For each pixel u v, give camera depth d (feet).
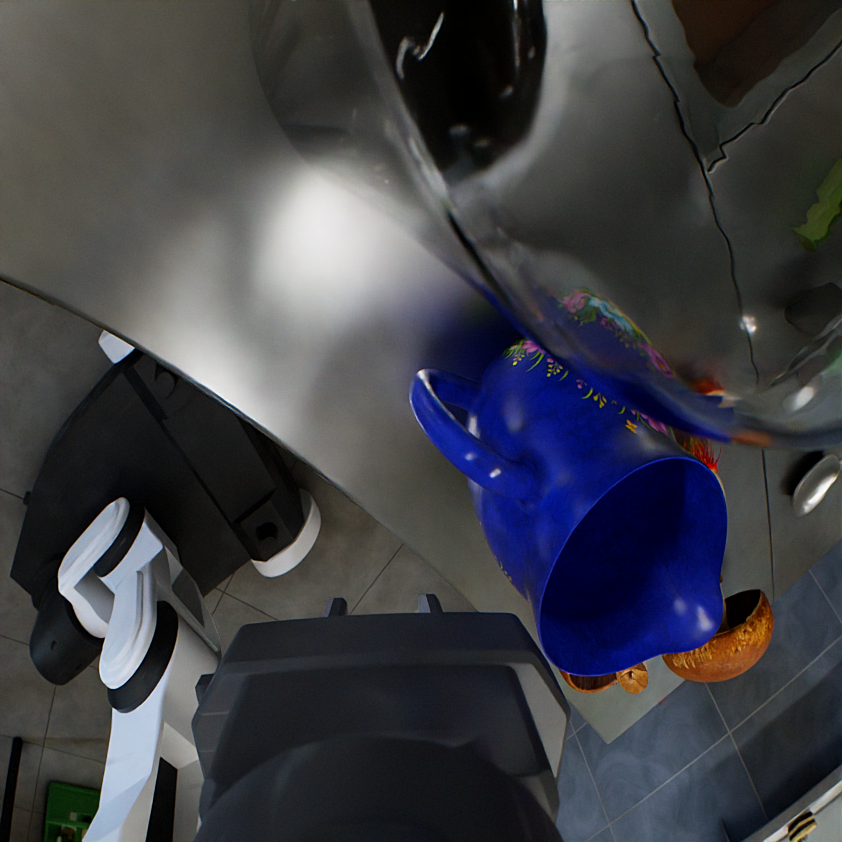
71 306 0.449
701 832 4.198
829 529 1.018
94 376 2.521
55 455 2.381
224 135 0.355
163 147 0.344
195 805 2.021
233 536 3.250
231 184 0.404
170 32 0.240
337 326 0.581
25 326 2.081
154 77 0.275
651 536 0.648
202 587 3.500
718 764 4.121
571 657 0.669
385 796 0.201
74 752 5.196
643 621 0.655
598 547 0.742
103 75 0.251
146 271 0.454
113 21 0.208
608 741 1.747
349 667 0.409
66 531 2.783
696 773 4.304
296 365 0.612
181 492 2.879
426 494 0.834
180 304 0.502
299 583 4.391
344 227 0.476
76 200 0.352
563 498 0.482
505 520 0.583
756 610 0.943
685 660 1.119
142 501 2.833
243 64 0.293
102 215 0.379
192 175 0.381
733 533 1.013
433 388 0.501
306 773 0.220
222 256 0.471
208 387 0.603
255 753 0.338
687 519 0.545
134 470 2.656
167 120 0.320
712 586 0.563
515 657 0.398
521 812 0.223
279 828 0.201
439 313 0.588
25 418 2.518
